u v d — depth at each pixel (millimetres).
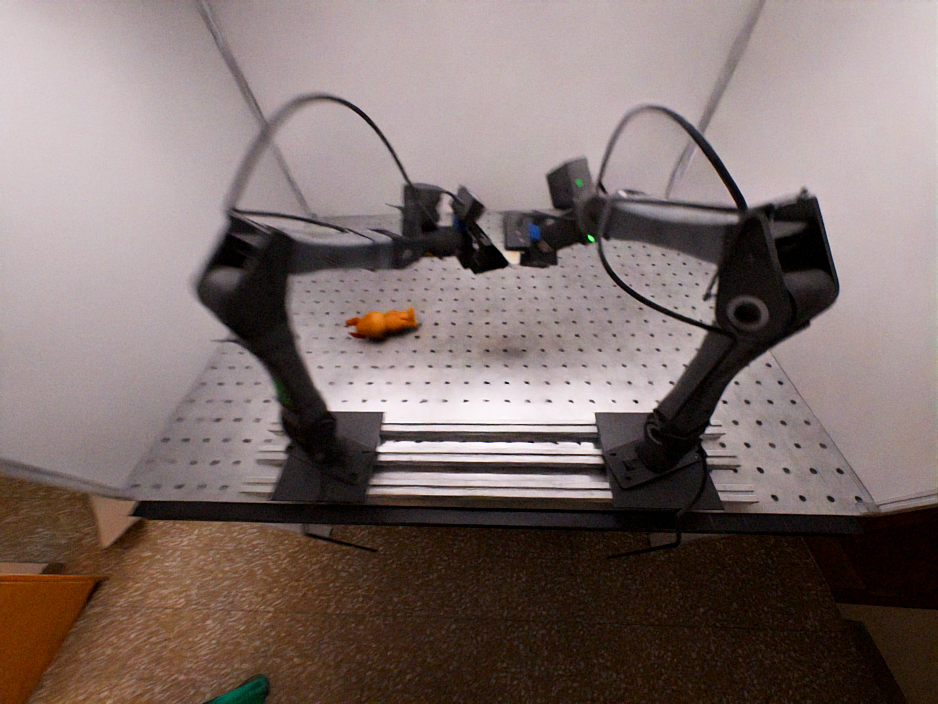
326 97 345
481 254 602
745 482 590
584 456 611
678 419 460
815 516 553
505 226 571
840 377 614
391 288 993
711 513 564
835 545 1136
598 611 1155
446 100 973
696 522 557
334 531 1362
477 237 702
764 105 781
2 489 1551
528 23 833
